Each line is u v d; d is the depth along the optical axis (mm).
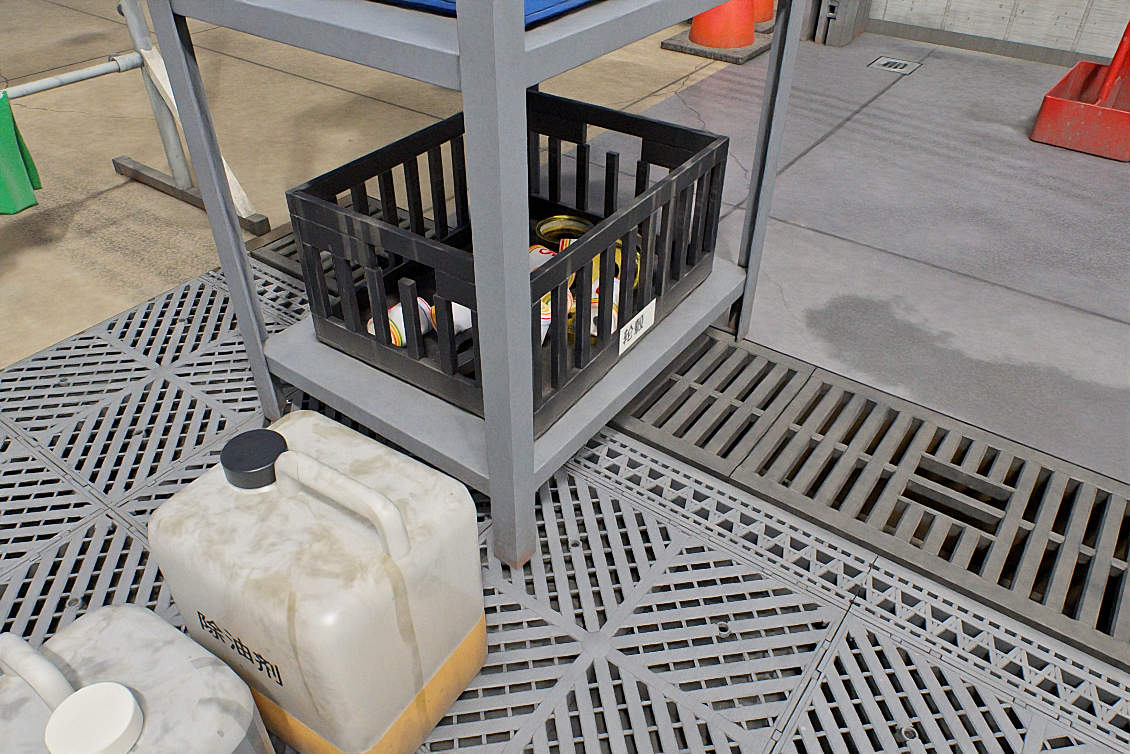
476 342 902
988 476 1078
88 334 1319
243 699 606
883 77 2370
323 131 2012
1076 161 1898
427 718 767
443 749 810
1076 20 2390
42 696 558
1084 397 1208
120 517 1014
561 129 1247
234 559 638
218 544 649
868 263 1517
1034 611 908
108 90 2237
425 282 1197
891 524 1293
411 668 706
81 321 1348
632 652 898
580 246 865
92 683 596
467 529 709
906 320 1367
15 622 888
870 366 1265
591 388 1025
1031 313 1386
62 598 949
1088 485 1065
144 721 572
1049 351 1299
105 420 1152
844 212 1682
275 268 1513
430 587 687
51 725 544
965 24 2563
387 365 1027
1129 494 1052
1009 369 1261
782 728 798
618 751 779
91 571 944
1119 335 1336
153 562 954
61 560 958
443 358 952
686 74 2380
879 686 835
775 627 891
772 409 1182
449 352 940
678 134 1138
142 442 1161
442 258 862
